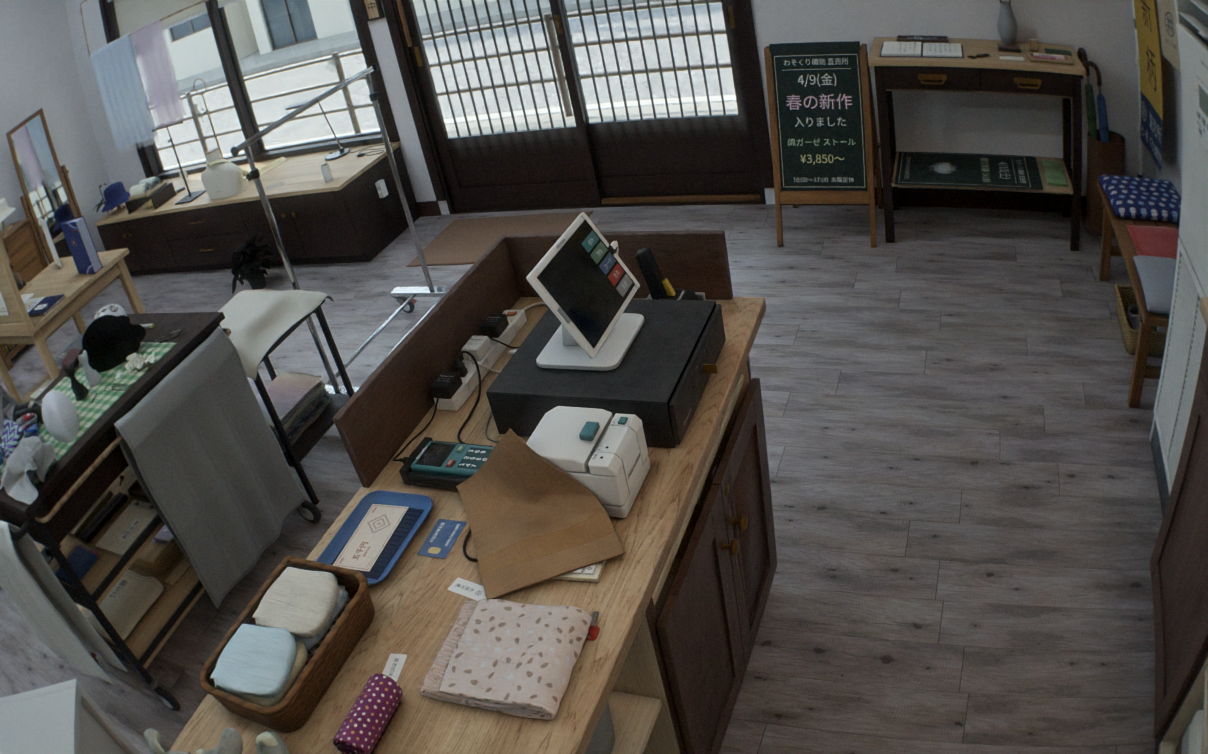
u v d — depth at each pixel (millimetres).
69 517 1995
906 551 2359
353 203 4598
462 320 1831
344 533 1457
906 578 2279
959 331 3182
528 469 1368
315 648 1213
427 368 1720
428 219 5150
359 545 1426
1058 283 3327
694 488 1437
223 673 1132
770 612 2287
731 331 1768
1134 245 2672
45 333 3350
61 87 5330
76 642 2018
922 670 2021
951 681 1971
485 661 1140
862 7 3632
